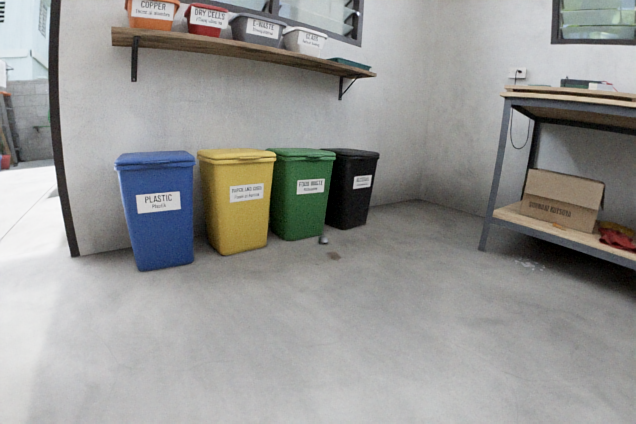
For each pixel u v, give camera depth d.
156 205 0.907
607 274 1.103
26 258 0.900
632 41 1.046
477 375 0.592
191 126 1.169
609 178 1.299
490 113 1.838
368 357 0.658
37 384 0.425
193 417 0.456
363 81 1.709
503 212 1.341
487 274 1.107
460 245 1.417
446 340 0.720
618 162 1.246
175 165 0.895
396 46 1.805
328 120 1.626
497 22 1.646
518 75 1.601
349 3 1.567
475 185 2.020
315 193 1.336
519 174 1.748
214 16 0.943
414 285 1.009
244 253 1.181
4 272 0.775
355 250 1.289
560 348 0.656
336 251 1.266
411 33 1.864
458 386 0.564
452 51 1.965
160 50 0.992
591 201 1.041
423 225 1.709
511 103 1.132
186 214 0.979
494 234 1.620
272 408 0.502
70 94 0.831
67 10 0.727
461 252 1.327
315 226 1.403
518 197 1.775
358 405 0.521
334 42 1.497
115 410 0.429
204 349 0.636
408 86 1.988
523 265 1.200
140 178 0.850
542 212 1.235
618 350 0.612
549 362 0.610
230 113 1.264
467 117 1.983
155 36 0.828
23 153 3.846
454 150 2.115
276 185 1.316
